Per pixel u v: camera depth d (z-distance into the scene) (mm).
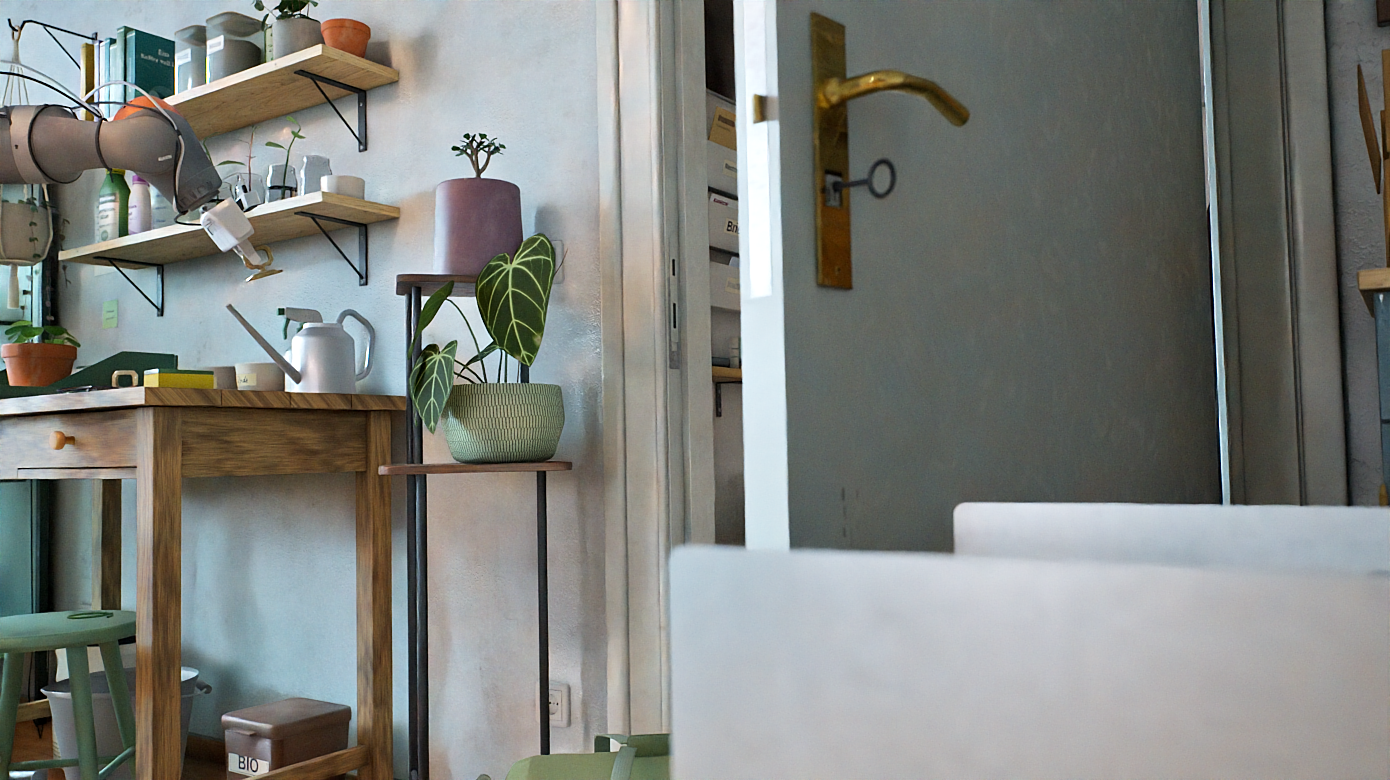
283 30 2325
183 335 2789
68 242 3130
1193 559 688
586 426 2035
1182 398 1349
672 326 1949
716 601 467
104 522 2797
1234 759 355
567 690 2032
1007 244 1041
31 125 1849
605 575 1969
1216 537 682
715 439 2346
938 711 411
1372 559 635
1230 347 1417
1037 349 1075
